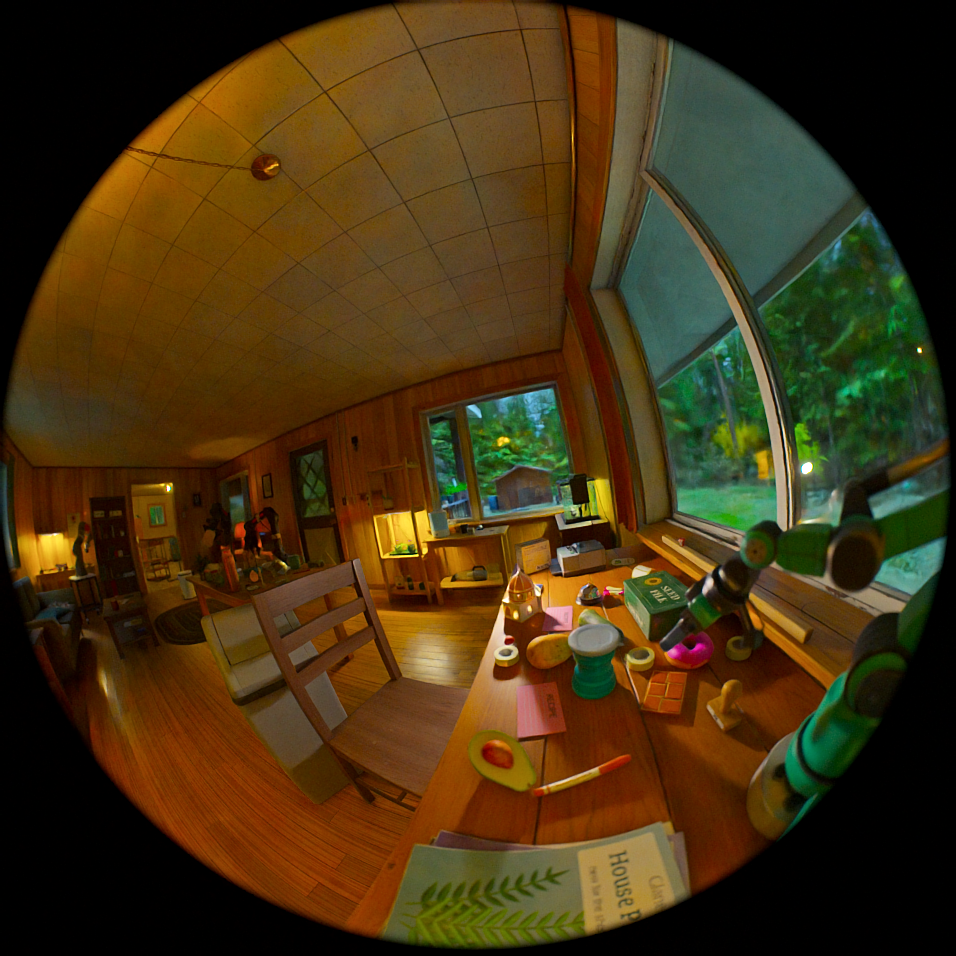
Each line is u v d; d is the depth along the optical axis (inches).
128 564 72.54
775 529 5.56
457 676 51.70
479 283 55.29
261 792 12.55
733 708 6.72
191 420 76.55
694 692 9.64
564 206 32.21
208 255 21.75
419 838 4.29
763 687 6.52
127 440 59.06
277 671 21.09
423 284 52.46
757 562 5.75
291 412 109.44
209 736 18.69
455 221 35.38
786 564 4.67
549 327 80.66
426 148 19.26
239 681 16.81
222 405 77.43
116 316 15.50
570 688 14.55
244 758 18.01
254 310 41.69
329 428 126.81
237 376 64.06
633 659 14.71
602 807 4.86
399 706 25.14
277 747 15.83
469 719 13.22
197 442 101.58
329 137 13.09
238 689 15.98
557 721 11.66
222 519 58.15
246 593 39.86
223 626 20.35
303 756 17.78
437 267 47.58
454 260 46.17
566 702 13.26
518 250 44.80
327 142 13.78
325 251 34.76
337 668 54.89
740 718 5.54
